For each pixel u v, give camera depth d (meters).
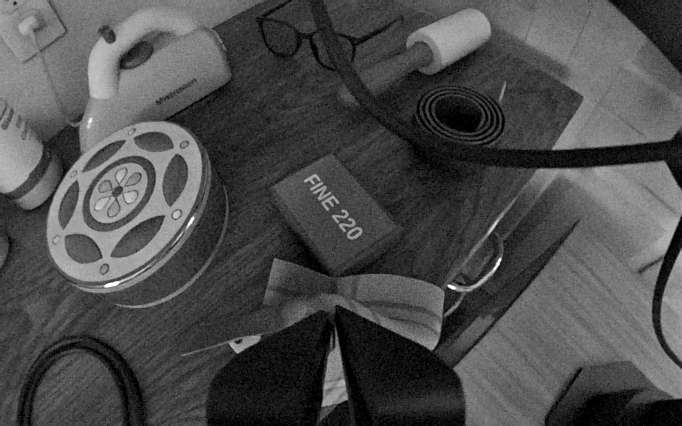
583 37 0.375
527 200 0.679
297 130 0.331
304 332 0.102
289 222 0.263
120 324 0.242
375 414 0.063
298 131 0.330
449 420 0.062
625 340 0.371
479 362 0.384
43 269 0.270
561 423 0.326
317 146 0.319
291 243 0.271
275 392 0.064
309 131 0.329
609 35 0.343
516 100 0.341
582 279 0.423
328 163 0.277
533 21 0.418
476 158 0.081
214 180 0.259
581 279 0.423
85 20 0.325
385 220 0.249
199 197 0.231
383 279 0.244
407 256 0.260
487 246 0.907
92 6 0.321
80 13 0.315
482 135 0.270
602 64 0.378
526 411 0.347
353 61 0.353
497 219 0.271
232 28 0.446
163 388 0.217
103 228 0.223
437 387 0.065
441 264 0.255
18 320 0.243
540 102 0.339
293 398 0.063
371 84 0.310
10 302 0.253
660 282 0.101
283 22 0.353
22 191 0.280
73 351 0.226
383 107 0.091
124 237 0.218
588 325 0.390
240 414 0.062
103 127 0.308
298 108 0.347
